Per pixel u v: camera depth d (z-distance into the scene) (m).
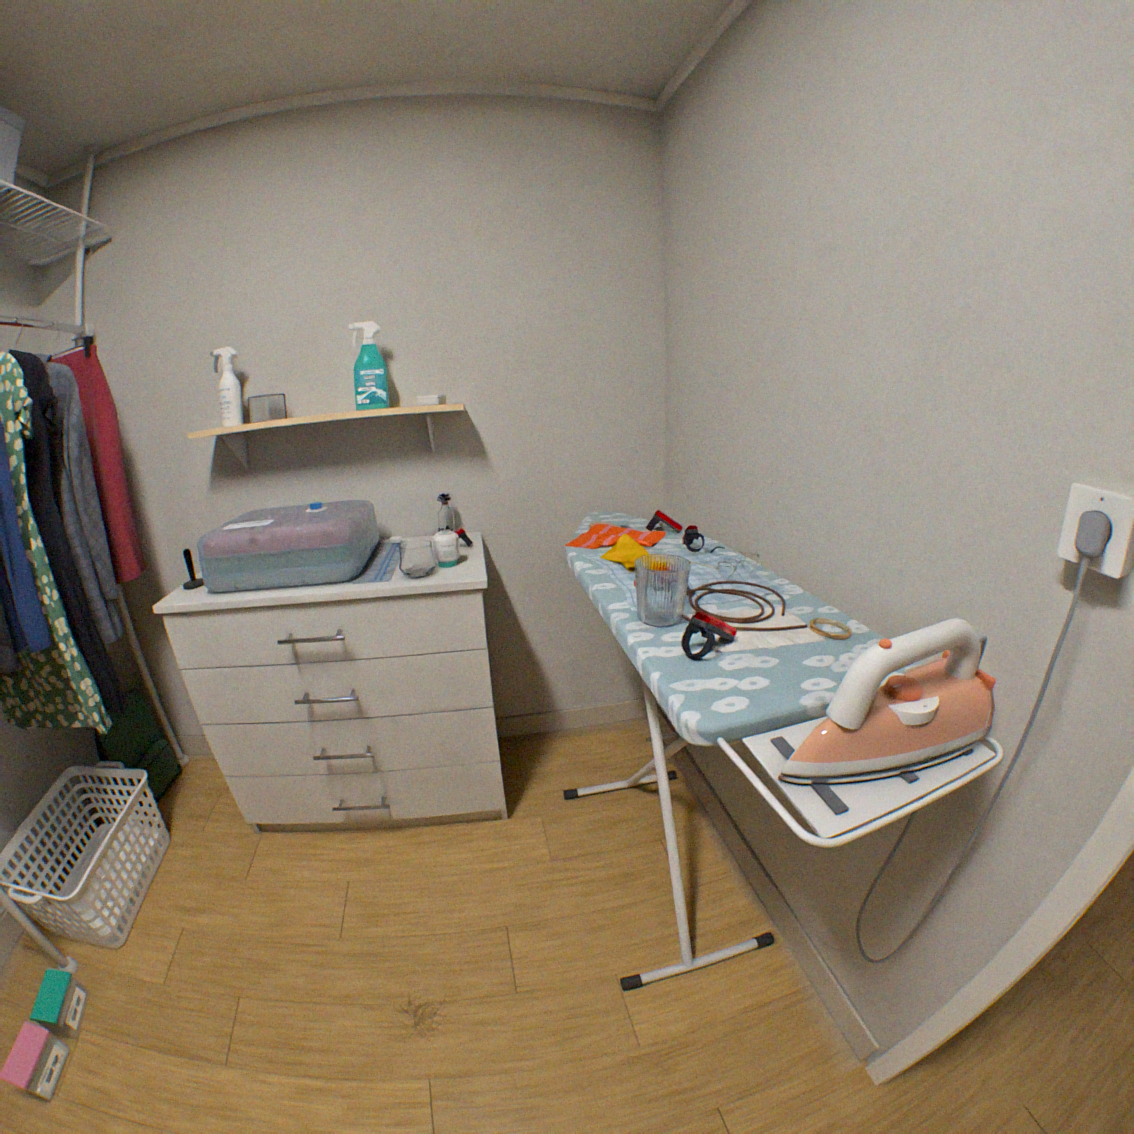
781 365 0.899
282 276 1.132
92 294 0.957
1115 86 0.143
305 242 1.115
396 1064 0.640
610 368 1.438
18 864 0.635
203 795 1.319
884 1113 0.444
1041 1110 0.287
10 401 0.577
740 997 0.793
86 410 0.916
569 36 0.838
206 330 1.121
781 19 0.561
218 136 0.907
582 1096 0.602
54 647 0.781
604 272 1.335
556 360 1.396
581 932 0.998
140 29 0.404
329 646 1.062
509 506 1.510
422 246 1.201
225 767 1.097
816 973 0.784
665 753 1.137
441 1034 0.724
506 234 1.240
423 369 1.321
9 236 0.663
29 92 0.369
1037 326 0.371
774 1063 0.624
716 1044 0.692
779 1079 0.587
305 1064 0.592
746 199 0.887
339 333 1.230
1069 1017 0.441
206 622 0.972
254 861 1.107
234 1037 0.599
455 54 0.884
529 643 1.676
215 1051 0.549
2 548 0.574
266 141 0.963
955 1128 0.348
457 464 1.433
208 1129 0.371
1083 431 0.343
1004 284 0.398
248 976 0.762
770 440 0.978
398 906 1.045
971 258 0.433
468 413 1.392
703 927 0.990
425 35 0.781
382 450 1.369
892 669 0.379
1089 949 0.569
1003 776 0.419
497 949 0.948
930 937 0.525
